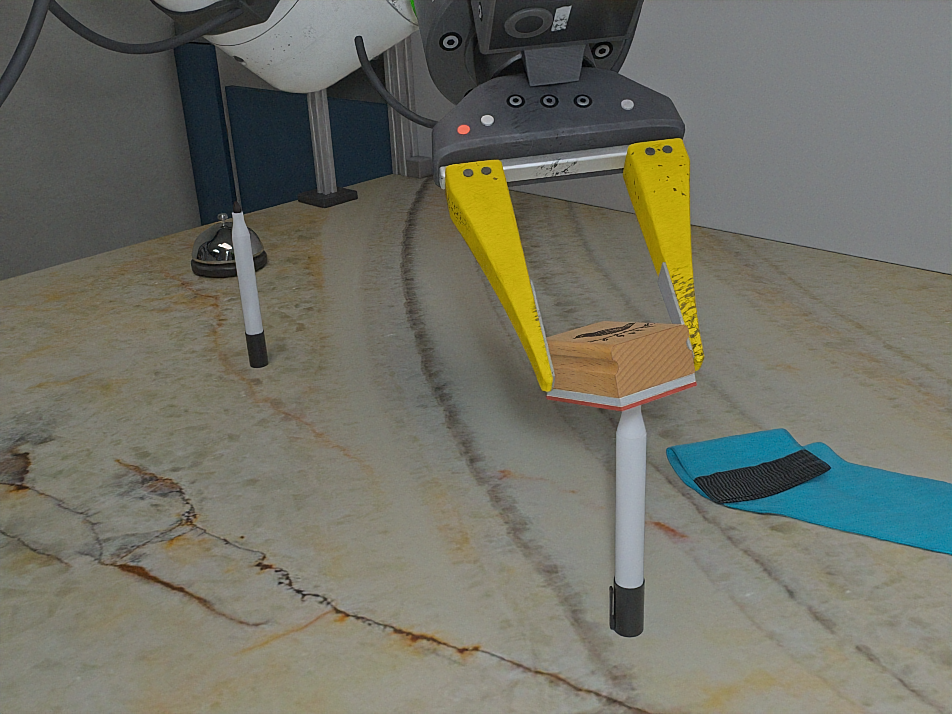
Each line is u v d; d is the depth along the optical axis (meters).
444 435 0.768
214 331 0.986
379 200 1.405
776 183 1.132
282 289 1.088
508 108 0.453
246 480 0.721
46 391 0.877
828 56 1.045
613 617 0.550
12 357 0.951
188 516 0.681
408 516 0.667
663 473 0.701
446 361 0.893
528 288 0.412
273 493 0.702
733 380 0.830
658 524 0.644
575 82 0.463
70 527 0.675
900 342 0.882
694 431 0.754
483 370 0.872
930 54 0.975
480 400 0.819
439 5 0.475
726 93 1.140
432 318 0.989
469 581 0.600
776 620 0.554
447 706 0.506
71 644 0.565
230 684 0.529
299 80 0.614
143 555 0.641
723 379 0.832
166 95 2.119
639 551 0.526
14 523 0.683
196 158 2.176
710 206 1.201
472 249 0.438
